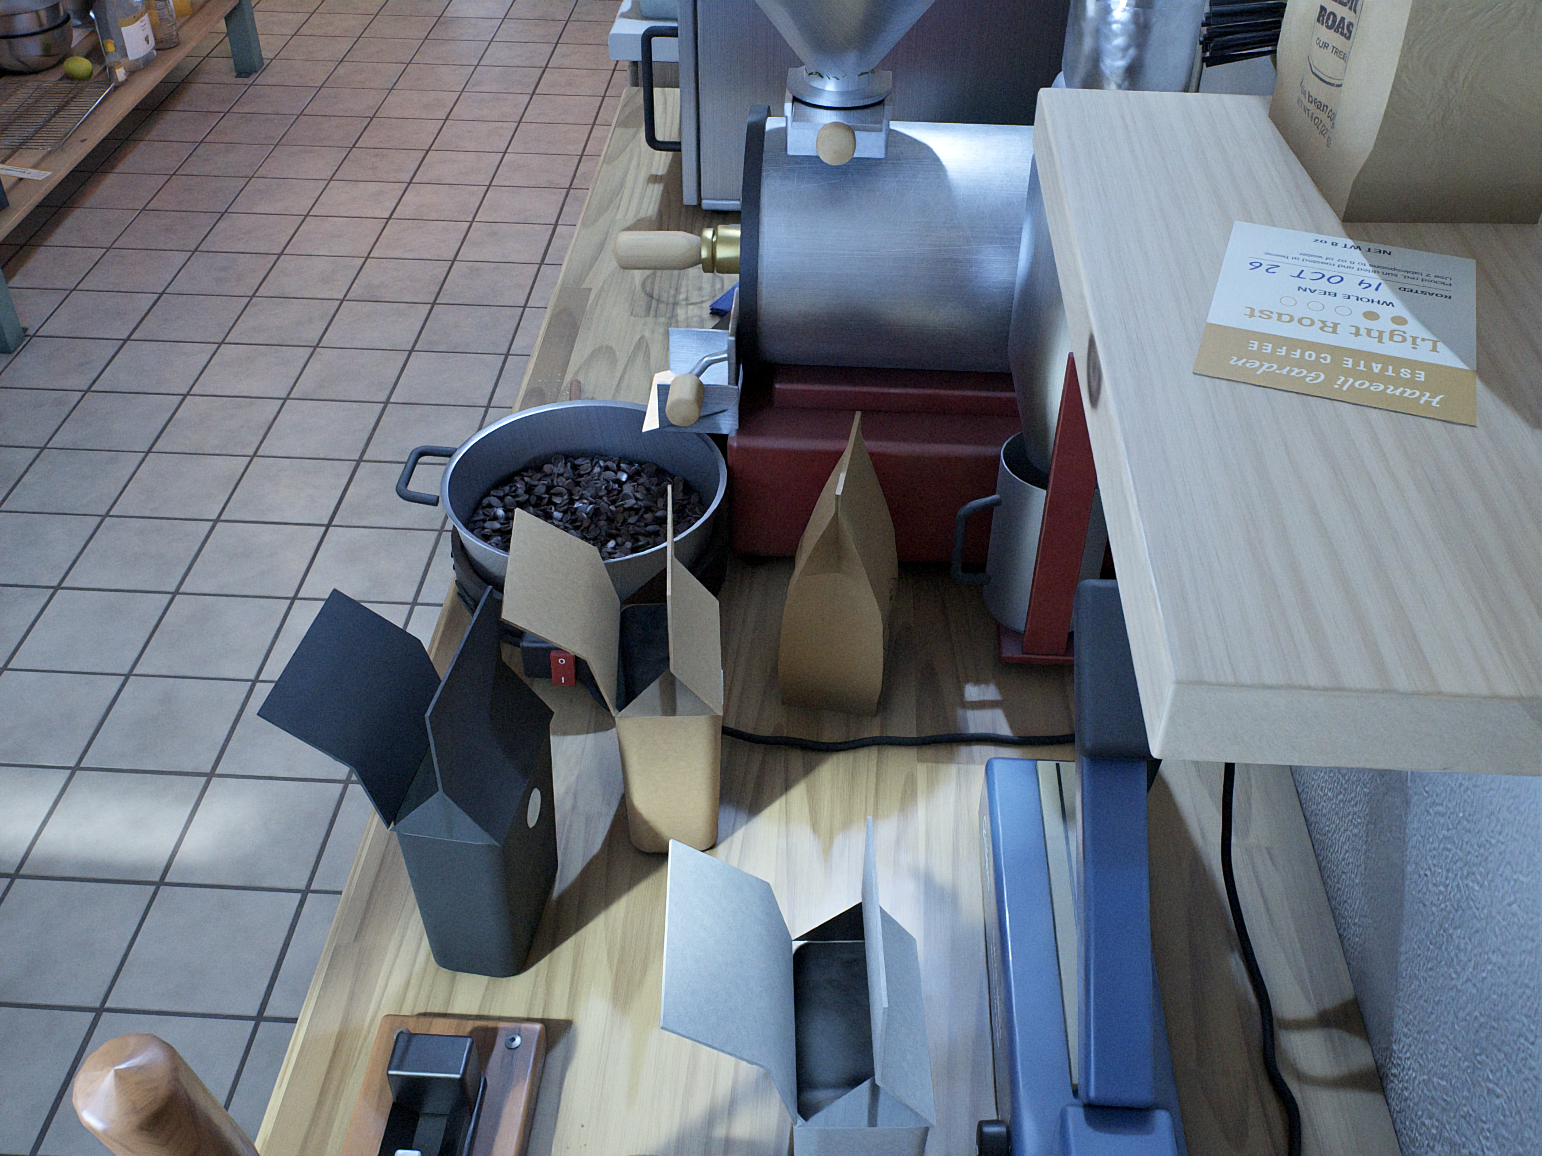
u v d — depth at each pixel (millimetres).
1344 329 435
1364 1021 839
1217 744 328
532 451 1146
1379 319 440
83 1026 1859
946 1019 836
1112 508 390
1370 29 464
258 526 2654
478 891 795
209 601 2493
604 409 1145
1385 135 472
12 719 2272
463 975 854
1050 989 781
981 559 1122
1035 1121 722
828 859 924
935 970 861
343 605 803
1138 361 420
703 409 1067
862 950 727
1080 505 959
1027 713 1026
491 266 3420
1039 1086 737
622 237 1053
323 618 789
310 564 2575
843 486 915
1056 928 804
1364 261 468
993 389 1085
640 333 1416
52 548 2597
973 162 1014
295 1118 783
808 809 955
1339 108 485
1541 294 454
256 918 1991
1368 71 469
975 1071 810
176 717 2281
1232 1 976
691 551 1046
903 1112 642
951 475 1074
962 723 1017
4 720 2271
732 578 1134
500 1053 790
